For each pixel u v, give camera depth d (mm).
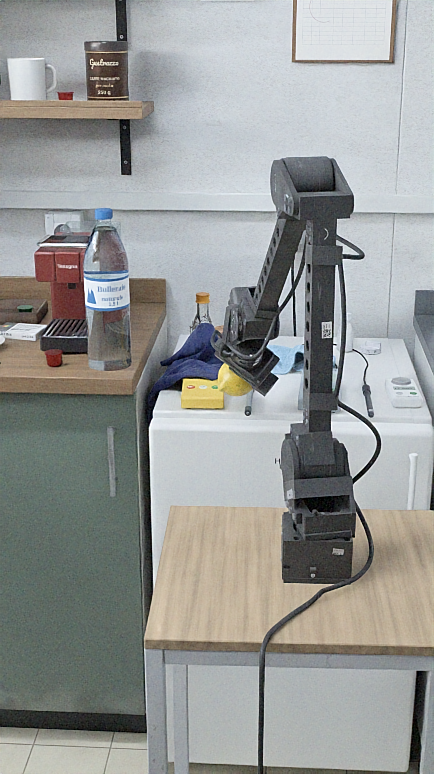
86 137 2340
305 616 1313
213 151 2333
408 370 2190
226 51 2254
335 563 1379
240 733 2141
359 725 2115
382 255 2394
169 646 1267
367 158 2317
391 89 2261
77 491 2057
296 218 1420
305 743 2140
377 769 2152
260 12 2221
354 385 2100
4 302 2368
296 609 1315
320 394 1358
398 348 2337
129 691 2223
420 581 1395
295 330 2423
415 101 2267
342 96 2273
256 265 2422
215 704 2119
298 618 1309
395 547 1485
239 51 2253
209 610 1326
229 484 1937
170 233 2407
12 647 2201
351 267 2409
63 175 2375
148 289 2438
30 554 2116
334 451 1385
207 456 1919
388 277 2412
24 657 2209
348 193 1294
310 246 1304
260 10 2220
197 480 1938
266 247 2405
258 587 1380
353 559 1452
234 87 2280
